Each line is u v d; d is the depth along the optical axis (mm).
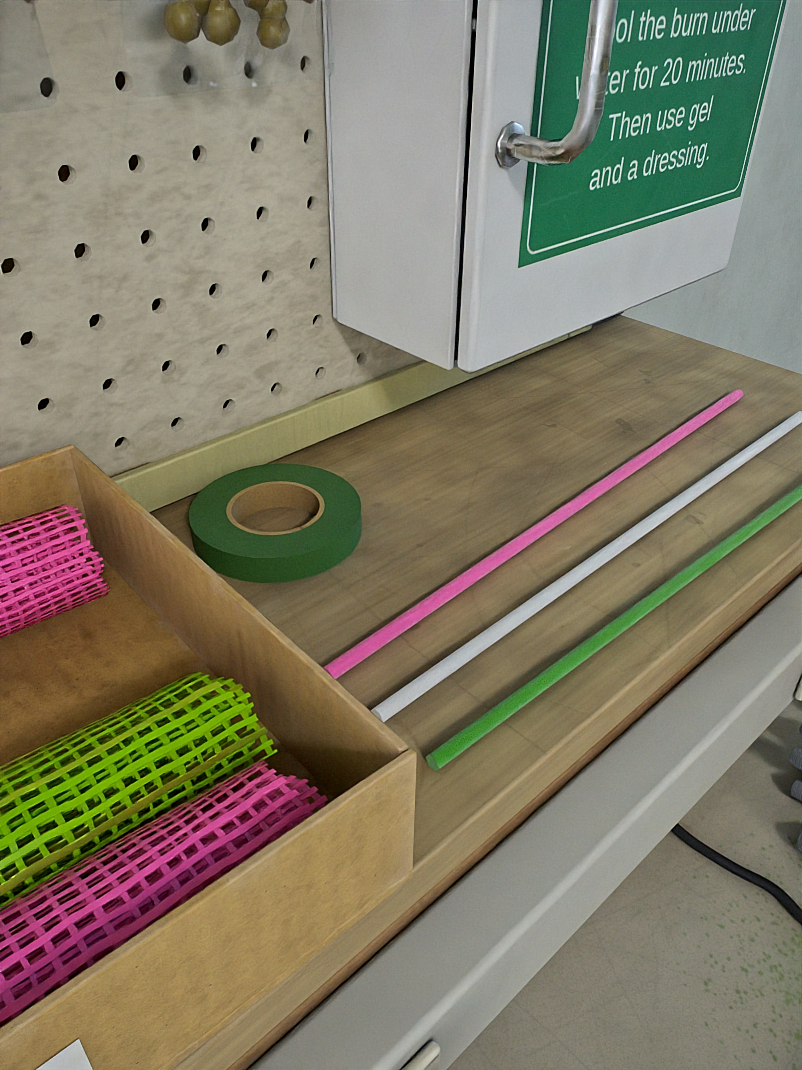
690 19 330
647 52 320
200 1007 180
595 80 255
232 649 254
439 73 286
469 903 241
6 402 297
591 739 277
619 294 381
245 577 323
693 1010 389
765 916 427
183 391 346
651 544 347
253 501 360
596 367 491
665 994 395
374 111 314
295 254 355
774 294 811
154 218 306
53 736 255
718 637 330
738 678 316
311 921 196
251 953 184
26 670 278
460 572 330
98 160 283
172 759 216
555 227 328
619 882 287
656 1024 384
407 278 336
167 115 293
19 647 287
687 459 405
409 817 205
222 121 307
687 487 384
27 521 308
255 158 323
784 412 447
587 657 287
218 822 192
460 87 282
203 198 315
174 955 165
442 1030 222
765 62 381
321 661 289
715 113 371
